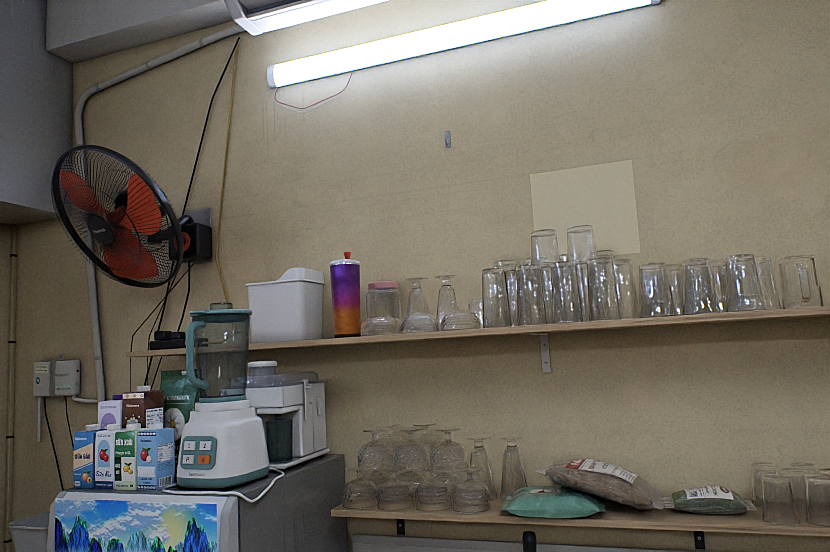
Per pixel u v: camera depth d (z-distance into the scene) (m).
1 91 2.079
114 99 2.279
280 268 1.975
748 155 1.548
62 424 2.223
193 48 2.150
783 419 1.471
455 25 1.818
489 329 1.496
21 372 2.313
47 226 2.336
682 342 1.560
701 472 1.519
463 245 1.777
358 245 1.890
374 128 1.907
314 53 2.005
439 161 1.825
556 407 1.649
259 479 1.486
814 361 1.460
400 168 1.866
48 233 2.331
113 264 1.920
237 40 2.087
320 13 1.843
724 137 1.570
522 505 1.409
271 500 1.438
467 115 1.809
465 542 1.686
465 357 1.745
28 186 2.142
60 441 2.219
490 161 1.772
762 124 1.543
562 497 1.400
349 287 1.677
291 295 1.748
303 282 1.751
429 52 1.856
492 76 1.794
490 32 1.781
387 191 1.873
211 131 2.117
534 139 1.735
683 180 1.594
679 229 1.586
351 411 1.848
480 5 1.826
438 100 1.844
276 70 2.013
